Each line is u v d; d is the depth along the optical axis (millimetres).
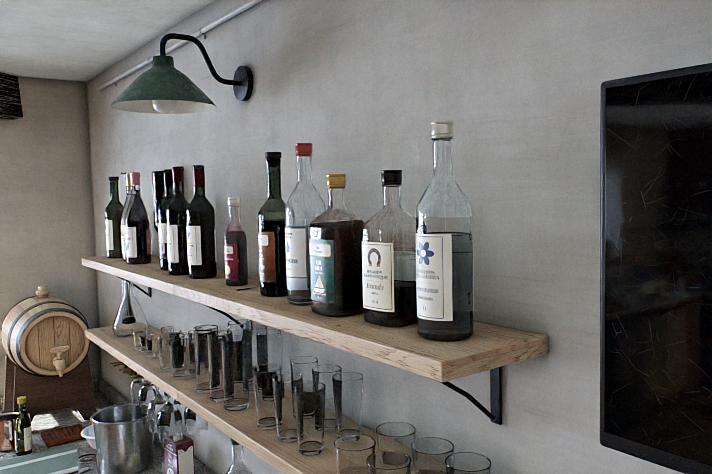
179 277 1684
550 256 912
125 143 2530
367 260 1019
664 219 683
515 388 979
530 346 896
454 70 1045
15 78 2782
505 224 976
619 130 719
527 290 950
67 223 2942
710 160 641
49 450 2296
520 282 959
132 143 2457
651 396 706
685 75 656
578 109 862
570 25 864
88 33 2100
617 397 740
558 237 900
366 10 1225
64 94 2913
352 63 1272
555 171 897
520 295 961
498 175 982
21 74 2755
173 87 1443
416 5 1110
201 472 2013
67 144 2929
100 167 2855
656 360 699
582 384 882
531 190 933
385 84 1191
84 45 2262
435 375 803
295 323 1082
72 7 1811
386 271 991
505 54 957
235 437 1309
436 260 888
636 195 707
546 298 922
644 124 694
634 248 712
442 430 1119
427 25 1090
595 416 868
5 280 2800
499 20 963
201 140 1911
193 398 1511
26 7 1801
